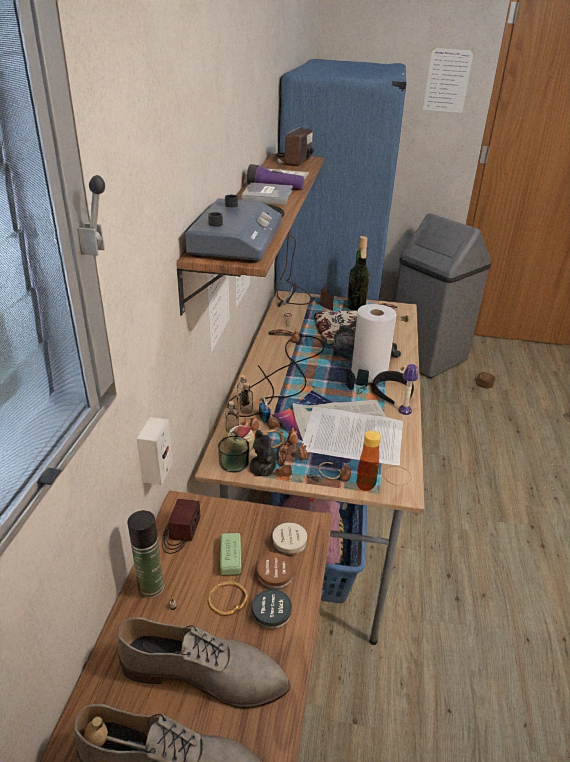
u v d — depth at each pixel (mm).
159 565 1127
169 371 1314
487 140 3167
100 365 966
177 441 1437
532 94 3014
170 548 1257
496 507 2504
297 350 2104
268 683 974
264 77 1912
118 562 1142
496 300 3645
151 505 1299
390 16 2935
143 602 1145
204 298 1524
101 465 1012
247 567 1224
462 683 1845
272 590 1152
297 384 1919
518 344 3725
